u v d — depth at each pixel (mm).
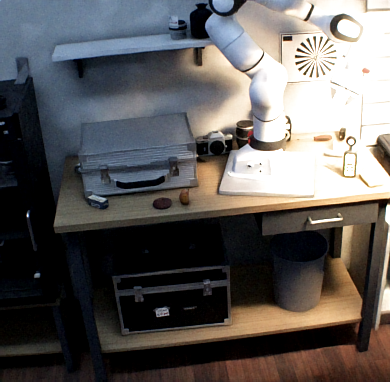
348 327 2694
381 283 2528
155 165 2167
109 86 2398
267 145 2165
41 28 2252
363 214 2182
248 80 2452
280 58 2414
